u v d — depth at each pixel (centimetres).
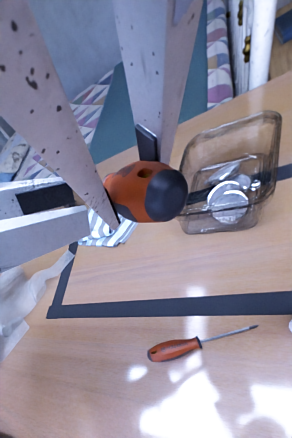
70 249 52.8
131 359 32.2
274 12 38.6
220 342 27.0
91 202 8.5
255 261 29.0
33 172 141.4
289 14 92.3
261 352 24.4
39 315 48.1
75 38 209.1
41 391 38.5
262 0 37.3
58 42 213.8
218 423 23.7
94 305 40.7
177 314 31.5
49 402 36.6
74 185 7.1
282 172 32.5
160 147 8.8
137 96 7.7
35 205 11.7
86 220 9.6
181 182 7.3
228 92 73.9
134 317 35.1
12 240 8.7
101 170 61.8
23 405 39.3
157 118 7.7
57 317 44.6
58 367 38.8
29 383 40.8
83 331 39.4
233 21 97.3
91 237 47.3
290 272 26.3
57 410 35.1
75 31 204.8
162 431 26.1
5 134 205.2
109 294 40.0
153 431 26.6
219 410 24.1
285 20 92.0
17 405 40.0
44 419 35.6
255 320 26.1
